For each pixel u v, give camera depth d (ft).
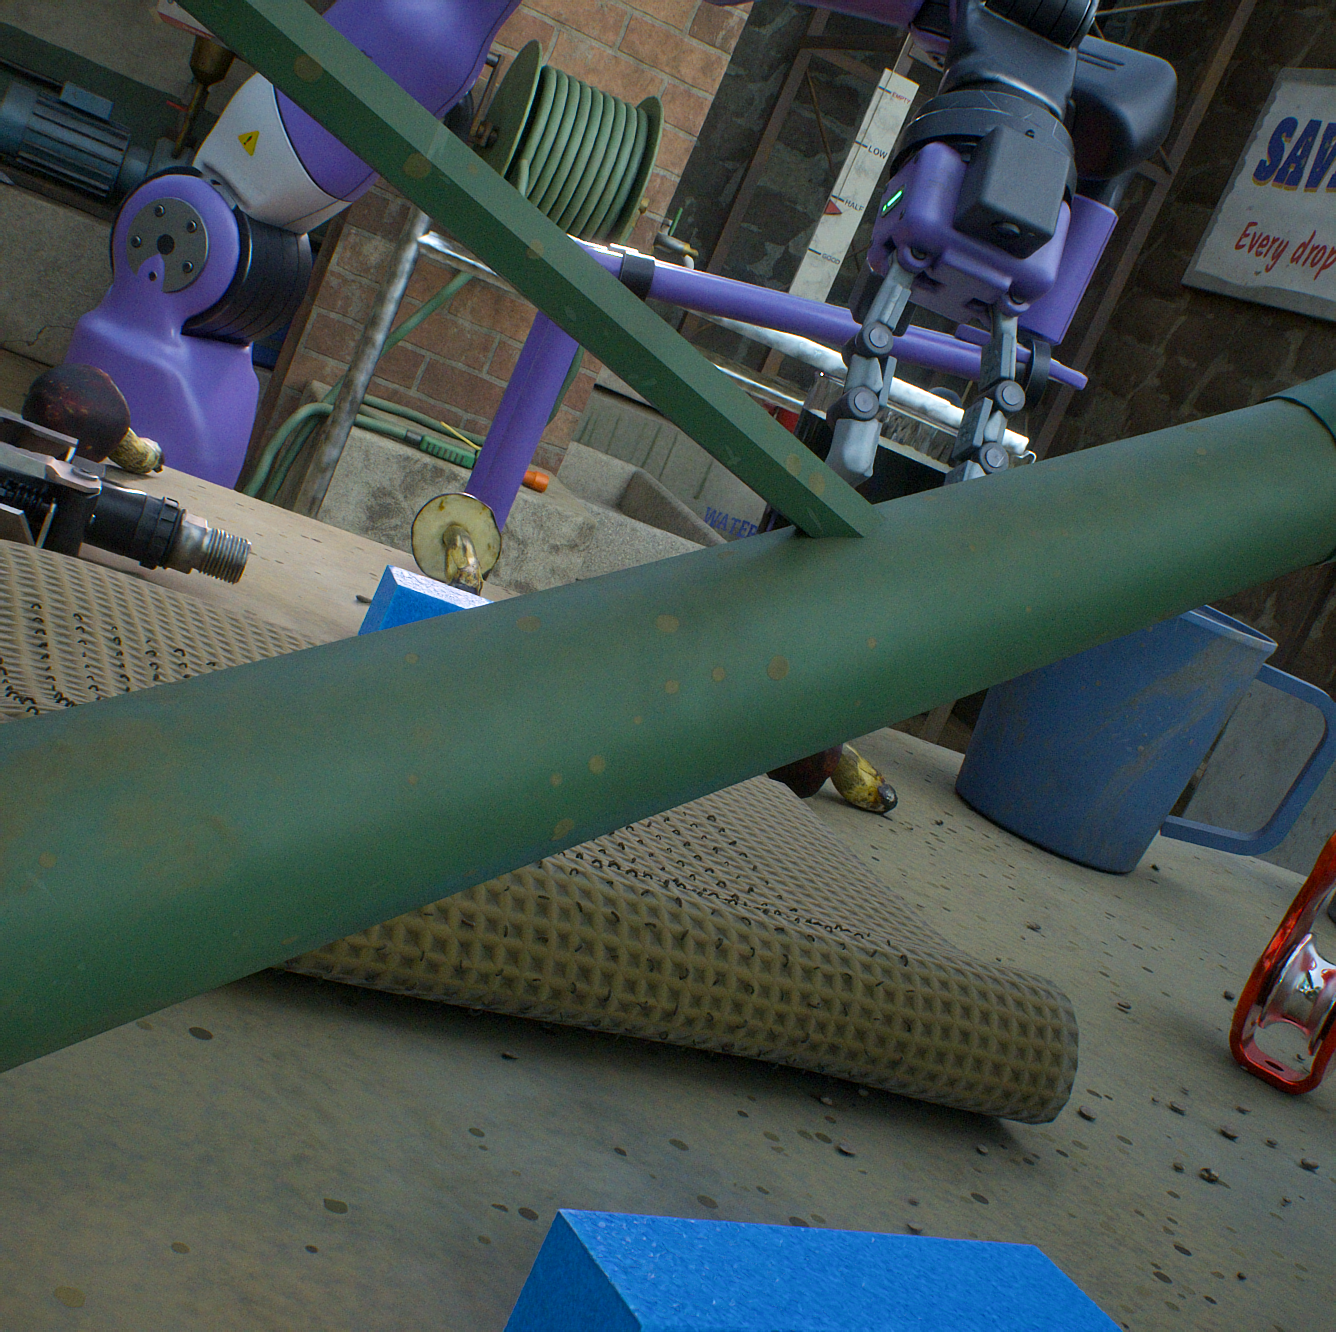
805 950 1.300
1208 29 20.217
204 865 0.590
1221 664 2.373
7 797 0.577
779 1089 1.325
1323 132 17.481
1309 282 16.931
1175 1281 1.296
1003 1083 1.367
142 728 0.601
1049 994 1.409
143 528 1.853
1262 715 11.415
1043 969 1.909
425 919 1.155
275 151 2.874
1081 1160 1.440
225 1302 0.836
